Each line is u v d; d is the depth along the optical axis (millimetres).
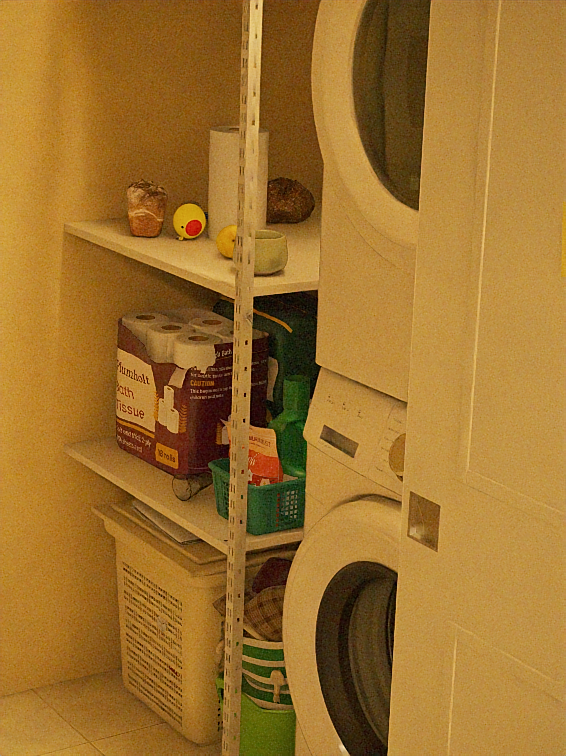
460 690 2302
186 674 3670
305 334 3687
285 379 3358
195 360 3561
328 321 2984
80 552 3940
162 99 3761
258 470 3318
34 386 3764
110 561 3992
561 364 2051
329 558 2965
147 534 3715
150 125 3760
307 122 3988
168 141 3796
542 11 2003
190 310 3890
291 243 3565
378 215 2749
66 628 3971
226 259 3383
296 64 3931
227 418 3627
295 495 3342
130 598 3845
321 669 3057
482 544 2223
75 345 3795
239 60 3844
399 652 2413
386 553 2810
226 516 3400
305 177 4024
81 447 3823
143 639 3825
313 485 3073
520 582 2167
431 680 2356
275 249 3221
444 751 2345
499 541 2192
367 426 2908
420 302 2271
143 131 3755
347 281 2920
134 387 3713
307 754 3200
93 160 3705
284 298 3858
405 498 2355
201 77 3801
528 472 2127
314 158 4025
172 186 3830
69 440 3848
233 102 3863
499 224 2115
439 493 2288
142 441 3731
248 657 3477
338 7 2770
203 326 3705
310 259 3412
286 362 3679
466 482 2232
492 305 2146
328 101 2825
